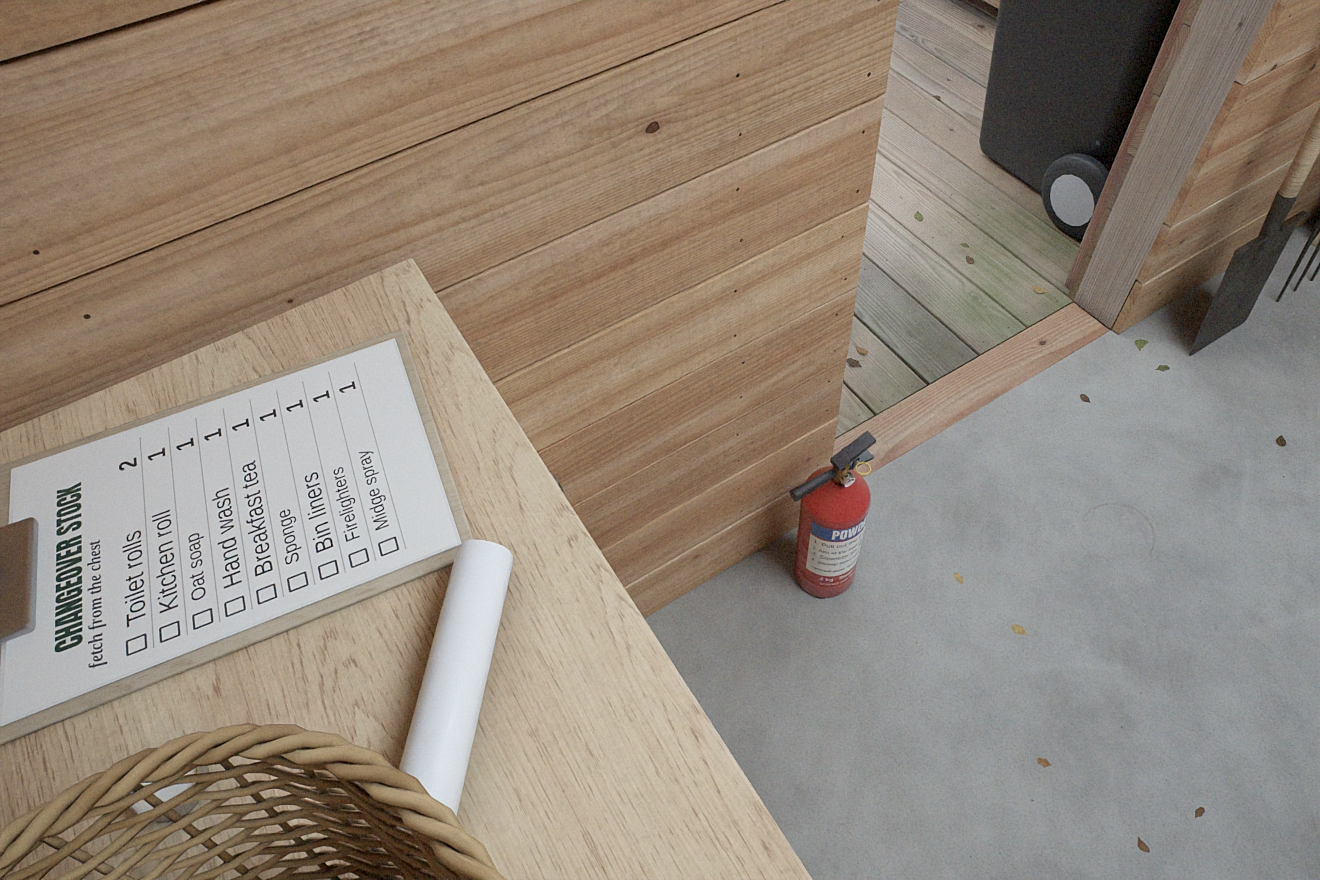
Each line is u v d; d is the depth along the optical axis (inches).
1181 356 72.61
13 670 21.12
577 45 28.64
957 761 54.40
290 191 26.73
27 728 20.29
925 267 80.88
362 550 22.52
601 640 20.85
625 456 46.48
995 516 64.67
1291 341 72.81
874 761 54.73
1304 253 71.58
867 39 35.42
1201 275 75.59
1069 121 77.53
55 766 19.87
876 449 69.01
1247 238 75.51
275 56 23.95
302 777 14.02
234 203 26.05
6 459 25.38
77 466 24.78
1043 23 74.91
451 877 13.62
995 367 73.23
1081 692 56.47
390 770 12.95
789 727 56.35
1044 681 57.05
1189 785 52.73
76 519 23.68
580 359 39.20
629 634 20.90
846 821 52.73
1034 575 61.62
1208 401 69.68
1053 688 56.74
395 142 27.50
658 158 33.74
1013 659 58.08
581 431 42.91
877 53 36.26
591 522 49.13
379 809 13.94
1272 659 56.99
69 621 21.82
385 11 24.70
